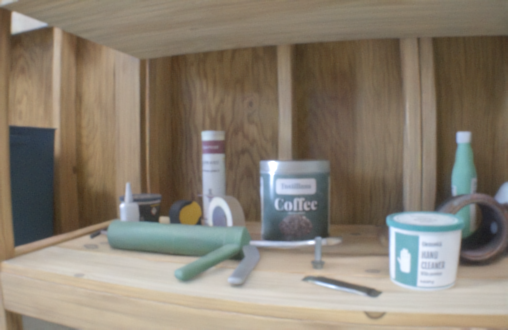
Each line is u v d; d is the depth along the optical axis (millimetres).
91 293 525
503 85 913
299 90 1076
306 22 751
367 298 451
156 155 1113
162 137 1135
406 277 474
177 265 609
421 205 913
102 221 1285
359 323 418
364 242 736
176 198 1197
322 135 1061
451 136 958
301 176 720
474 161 942
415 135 905
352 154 1038
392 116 1003
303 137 1076
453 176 737
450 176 962
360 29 789
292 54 1018
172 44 899
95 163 1287
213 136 882
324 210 744
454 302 415
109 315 517
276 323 444
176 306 484
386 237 694
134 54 976
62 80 1233
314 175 726
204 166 893
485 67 925
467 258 534
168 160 1172
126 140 1058
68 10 631
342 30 800
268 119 1104
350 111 1036
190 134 1177
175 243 650
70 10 631
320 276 530
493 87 921
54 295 548
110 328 517
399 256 484
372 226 886
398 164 1002
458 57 946
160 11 671
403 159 993
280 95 1002
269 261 631
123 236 677
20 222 997
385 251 662
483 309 388
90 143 1291
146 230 671
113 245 690
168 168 1172
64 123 1247
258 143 1115
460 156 731
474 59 933
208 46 930
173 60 1188
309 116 1070
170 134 1186
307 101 1070
